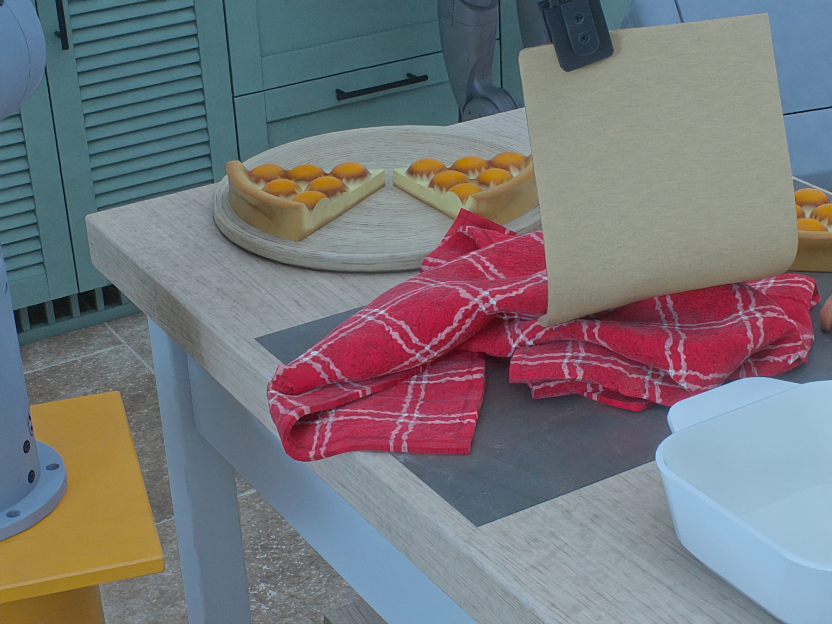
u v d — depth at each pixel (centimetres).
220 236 125.3
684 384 96.3
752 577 77.8
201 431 130.6
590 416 97.4
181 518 137.3
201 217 129.0
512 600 82.5
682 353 96.3
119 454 106.4
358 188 125.4
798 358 100.5
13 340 97.5
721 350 96.6
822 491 87.8
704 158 94.5
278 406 97.7
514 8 333.0
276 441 116.3
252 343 108.5
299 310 112.8
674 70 94.9
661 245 94.3
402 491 91.2
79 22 286.9
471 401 98.3
